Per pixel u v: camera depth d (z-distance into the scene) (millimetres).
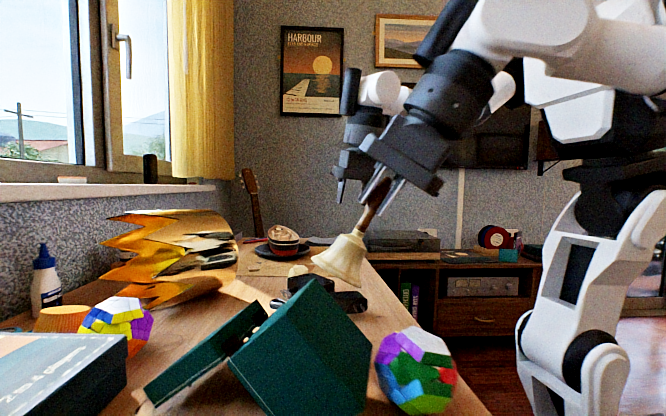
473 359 1632
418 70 1972
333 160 2003
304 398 238
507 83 750
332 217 2037
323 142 1990
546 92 646
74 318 381
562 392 628
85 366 265
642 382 1425
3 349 287
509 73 759
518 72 761
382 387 300
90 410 271
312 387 235
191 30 1114
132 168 948
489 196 2070
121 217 521
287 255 837
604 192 611
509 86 754
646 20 472
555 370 618
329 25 1923
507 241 1855
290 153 1989
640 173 573
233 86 1822
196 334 441
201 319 491
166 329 455
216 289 584
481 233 1916
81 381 258
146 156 961
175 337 431
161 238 469
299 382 238
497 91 740
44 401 222
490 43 304
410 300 1680
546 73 351
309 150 1992
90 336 317
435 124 348
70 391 246
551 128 665
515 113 1947
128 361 370
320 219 2036
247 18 1900
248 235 2026
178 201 1173
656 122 521
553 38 286
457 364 1585
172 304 505
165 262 638
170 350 397
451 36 349
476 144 1955
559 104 633
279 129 1972
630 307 2301
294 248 840
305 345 234
